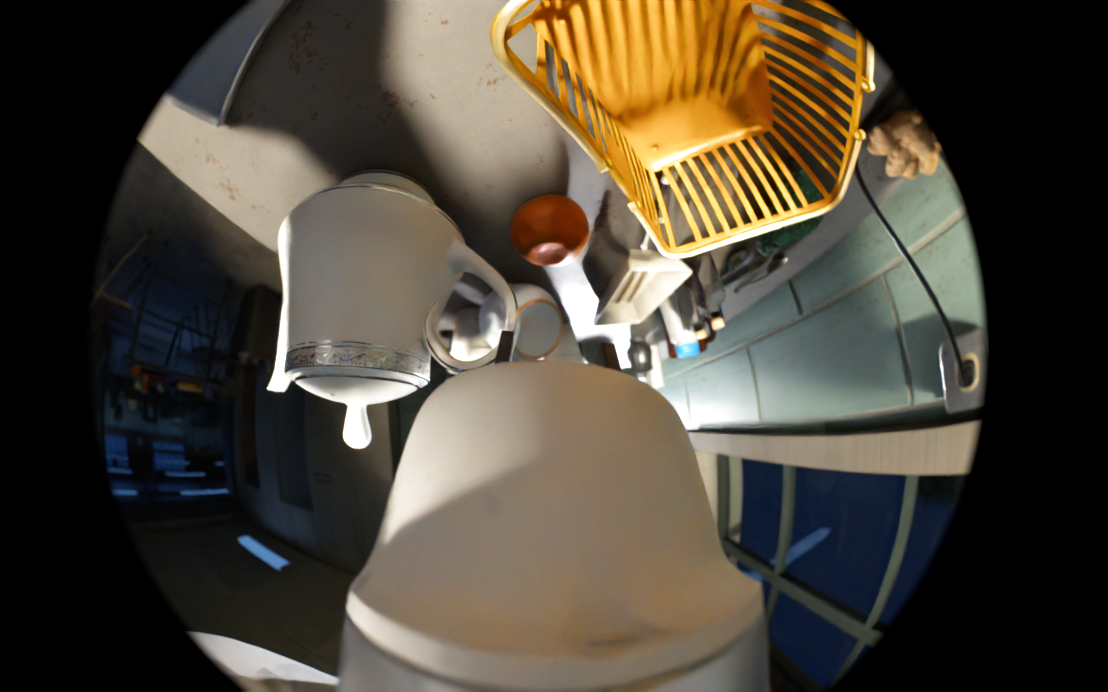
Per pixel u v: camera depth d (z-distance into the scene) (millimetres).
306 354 102
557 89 107
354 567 1888
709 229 140
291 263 106
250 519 2006
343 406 2367
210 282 892
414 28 56
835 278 249
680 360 958
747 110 94
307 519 2042
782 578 348
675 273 297
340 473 2185
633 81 96
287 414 2683
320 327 106
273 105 58
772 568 415
